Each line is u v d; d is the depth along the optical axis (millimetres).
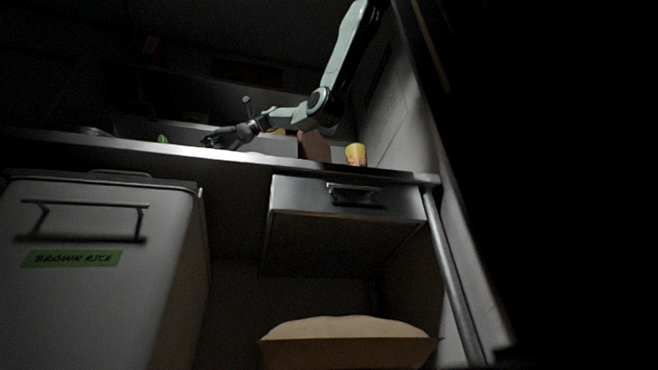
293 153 1711
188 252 781
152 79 1732
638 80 2869
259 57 2422
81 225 670
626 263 248
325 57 2451
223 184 1047
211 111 1916
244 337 1338
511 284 292
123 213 701
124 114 1484
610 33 2501
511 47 436
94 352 566
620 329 225
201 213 852
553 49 548
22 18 2073
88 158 917
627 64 2731
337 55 1003
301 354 741
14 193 680
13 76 1837
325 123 985
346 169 1049
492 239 317
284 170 1008
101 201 662
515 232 299
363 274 1401
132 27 2224
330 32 2302
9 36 1970
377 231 1086
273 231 1040
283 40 2328
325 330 782
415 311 1246
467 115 383
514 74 379
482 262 330
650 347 207
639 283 240
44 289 600
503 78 375
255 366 1292
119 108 1859
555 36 2473
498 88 370
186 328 911
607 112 467
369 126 1957
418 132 1348
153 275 647
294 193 971
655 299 234
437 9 490
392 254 1237
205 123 1703
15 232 641
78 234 660
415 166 1344
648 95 3011
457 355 997
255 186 1067
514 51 431
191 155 937
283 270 1307
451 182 402
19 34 1996
